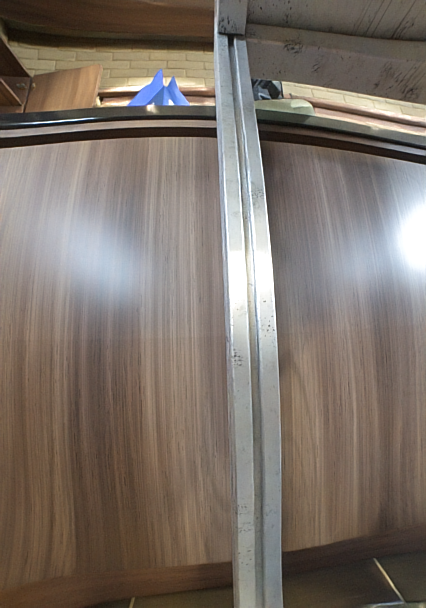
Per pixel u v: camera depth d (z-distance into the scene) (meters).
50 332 0.203
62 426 0.191
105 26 0.905
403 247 0.251
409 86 0.198
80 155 0.233
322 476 0.204
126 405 0.200
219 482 0.196
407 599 0.214
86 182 0.228
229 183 0.137
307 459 0.206
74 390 0.197
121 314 0.212
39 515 0.176
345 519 0.198
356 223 0.249
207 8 0.864
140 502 0.187
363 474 0.207
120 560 0.176
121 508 0.184
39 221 0.218
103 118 0.237
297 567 0.239
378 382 0.223
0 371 0.193
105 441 0.193
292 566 0.238
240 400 0.118
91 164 0.232
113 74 0.978
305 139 0.270
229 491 0.195
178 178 0.237
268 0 0.155
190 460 0.197
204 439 0.201
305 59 0.178
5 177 0.222
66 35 0.995
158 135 0.260
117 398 0.200
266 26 0.168
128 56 1.003
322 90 1.076
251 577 0.103
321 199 0.249
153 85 0.375
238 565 0.104
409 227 0.256
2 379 0.192
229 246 0.130
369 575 0.231
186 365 0.210
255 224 0.134
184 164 0.241
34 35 0.977
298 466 0.204
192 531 0.186
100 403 0.198
